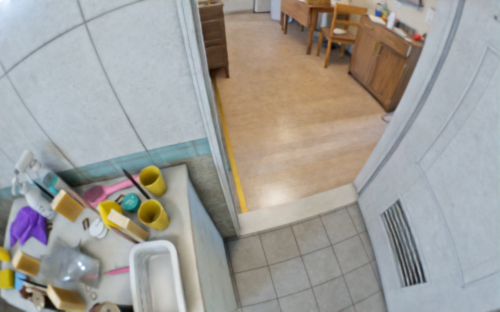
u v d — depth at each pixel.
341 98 1.987
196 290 0.352
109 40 0.269
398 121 0.832
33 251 0.350
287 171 1.454
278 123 1.766
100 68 0.299
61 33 0.218
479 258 0.311
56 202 0.375
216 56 2.006
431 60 0.547
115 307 0.240
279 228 1.190
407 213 0.753
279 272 1.020
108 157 0.469
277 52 2.697
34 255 0.342
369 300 0.846
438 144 0.566
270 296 0.935
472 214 0.386
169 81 0.368
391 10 1.600
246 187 1.385
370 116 1.807
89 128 0.386
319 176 1.414
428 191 0.626
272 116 1.826
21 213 0.405
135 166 0.521
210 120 0.460
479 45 0.288
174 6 0.264
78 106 0.336
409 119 0.751
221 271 0.763
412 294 0.617
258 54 2.662
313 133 1.679
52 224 0.419
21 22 0.154
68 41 0.235
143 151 0.488
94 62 0.286
